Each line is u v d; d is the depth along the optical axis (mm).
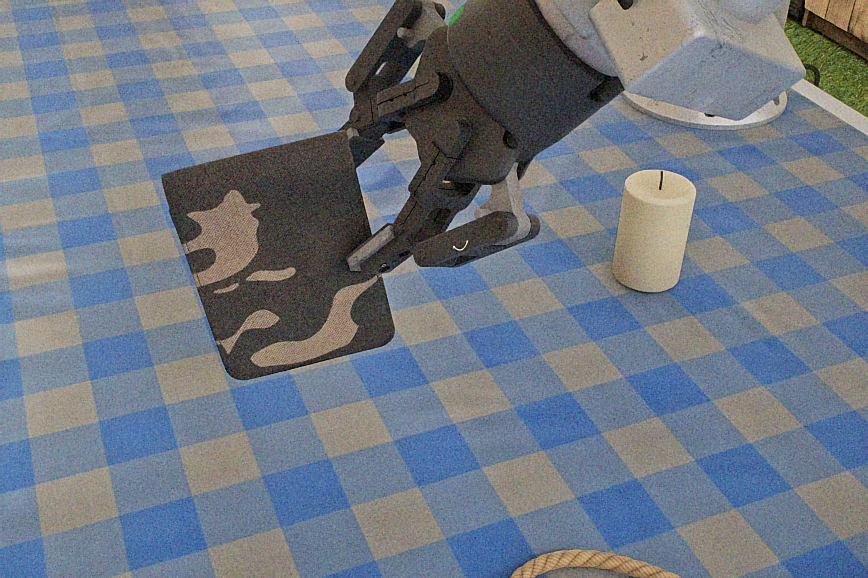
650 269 700
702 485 566
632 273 707
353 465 572
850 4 3200
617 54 368
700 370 647
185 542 525
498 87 426
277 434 590
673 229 682
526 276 726
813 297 714
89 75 983
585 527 539
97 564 512
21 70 989
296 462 573
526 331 675
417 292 707
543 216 793
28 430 588
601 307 698
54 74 983
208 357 645
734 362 654
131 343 654
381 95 493
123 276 714
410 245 494
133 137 882
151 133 889
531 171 851
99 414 600
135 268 723
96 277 712
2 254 733
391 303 696
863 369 651
